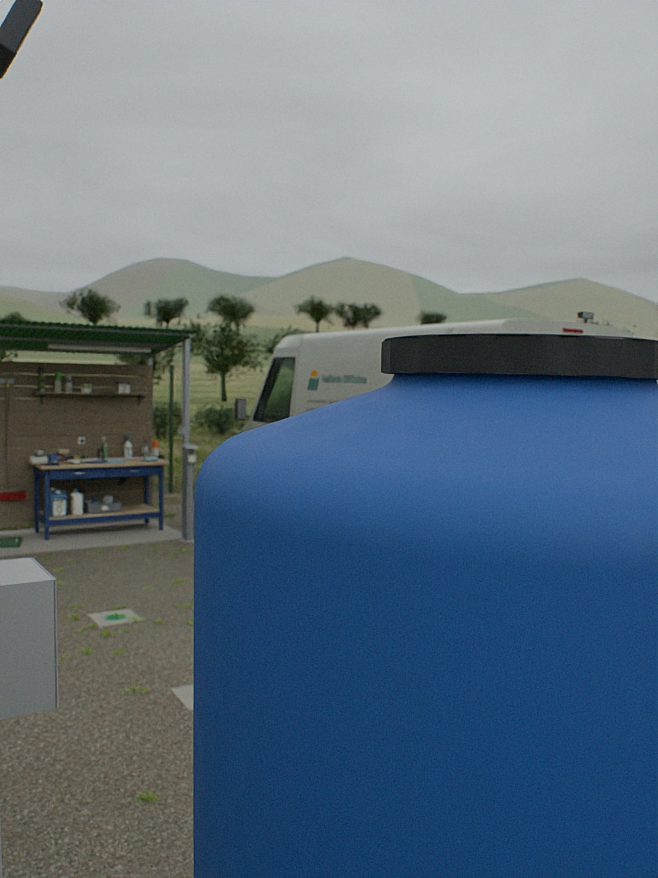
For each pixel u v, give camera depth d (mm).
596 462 524
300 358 9238
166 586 6876
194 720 727
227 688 628
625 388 676
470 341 671
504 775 493
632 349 670
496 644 489
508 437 568
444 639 498
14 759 3664
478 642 492
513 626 485
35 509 9046
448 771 503
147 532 9251
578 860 489
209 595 660
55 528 9338
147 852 2964
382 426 625
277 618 572
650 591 475
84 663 4956
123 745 3853
